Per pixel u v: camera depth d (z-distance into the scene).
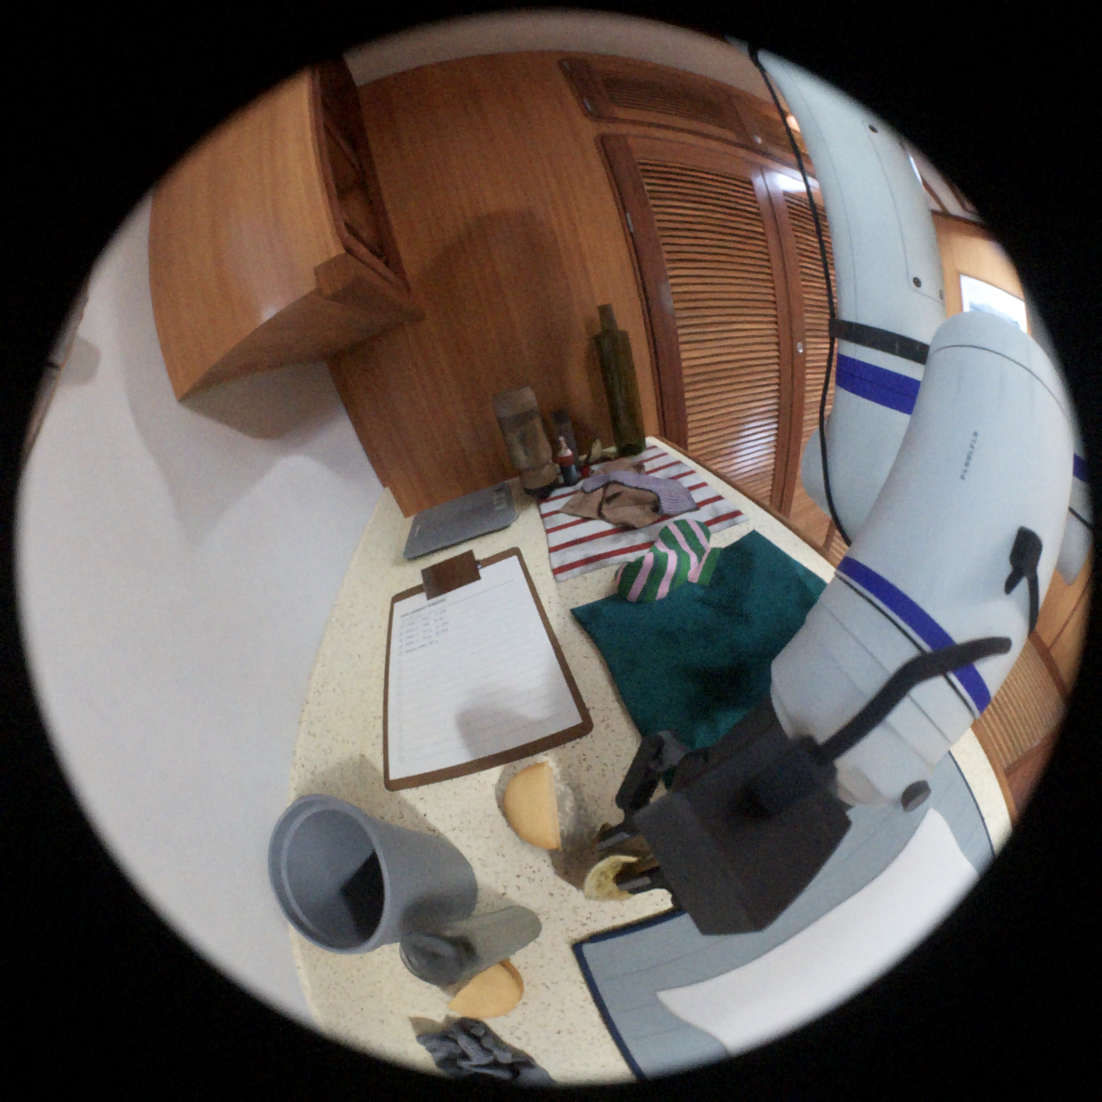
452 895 0.133
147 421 0.109
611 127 0.279
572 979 0.088
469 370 0.577
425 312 0.489
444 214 0.377
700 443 0.787
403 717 0.314
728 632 0.306
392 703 0.331
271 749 0.180
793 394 0.740
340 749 0.257
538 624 0.382
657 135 0.291
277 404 0.325
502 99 0.199
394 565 0.571
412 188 0.321
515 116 0.242
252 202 0.073
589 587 0.414
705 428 0.764
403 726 0.305
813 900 0.082
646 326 0.589
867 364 0.130
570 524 0.531
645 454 0.670
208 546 0.186
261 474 0.282
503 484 0.675
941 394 0.050
